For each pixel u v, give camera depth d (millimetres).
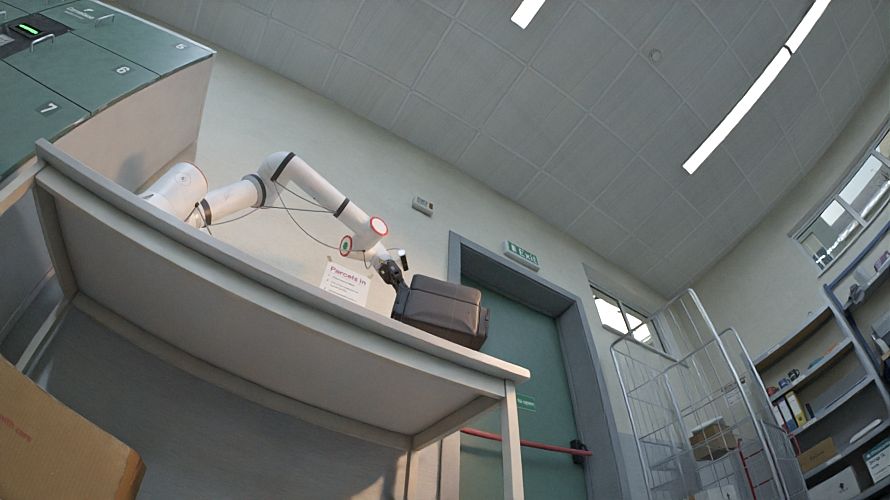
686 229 3199
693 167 2697
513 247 2440
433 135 2782
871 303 1617
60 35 775
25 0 731
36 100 591
